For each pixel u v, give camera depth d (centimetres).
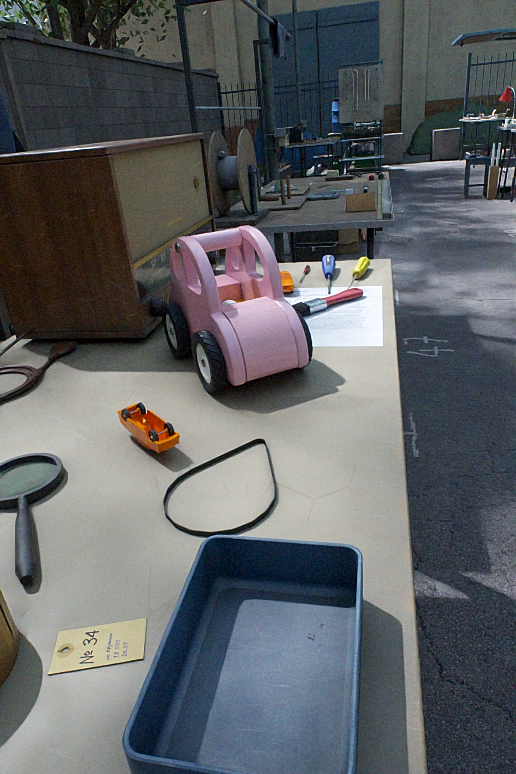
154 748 28.6
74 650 35.3
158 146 89.6
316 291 102.4
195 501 48.3
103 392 70.6
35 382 75.0
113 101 678.9
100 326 84.8
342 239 440.0
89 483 52.3
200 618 35.9
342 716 29.7
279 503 47.0
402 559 39.9
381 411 59.7
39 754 29.6
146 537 44.6
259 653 33.6
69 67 582.1
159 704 29.4
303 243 442.1
